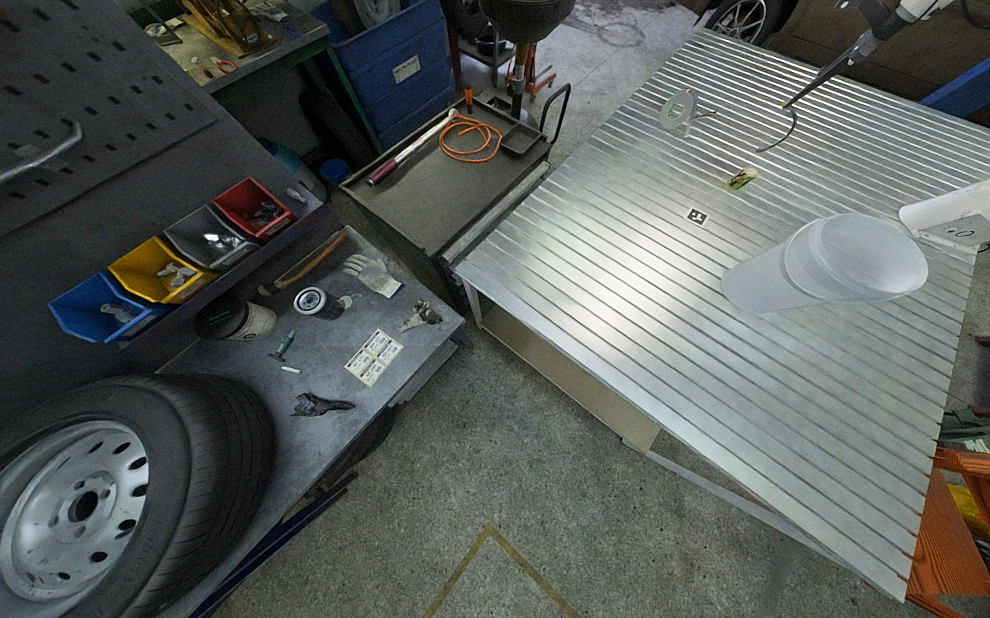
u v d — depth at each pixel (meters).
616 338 0.563
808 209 0.687
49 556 0.392
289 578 1.091
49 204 0.352
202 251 0.493
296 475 0.549
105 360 0.529
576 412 1.320
